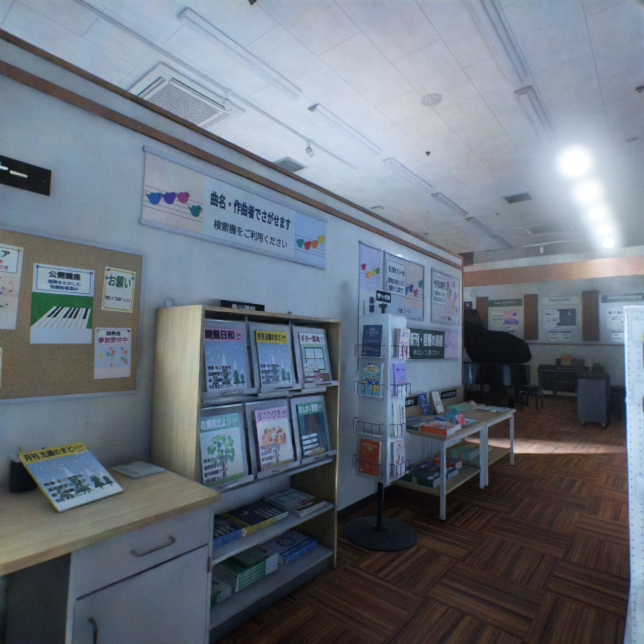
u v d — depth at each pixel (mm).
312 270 2701
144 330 1804
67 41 3325
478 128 4489
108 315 1674
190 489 1413
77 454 1445
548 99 3935
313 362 2211
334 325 2337
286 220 2506
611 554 2455
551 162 5256
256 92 3945
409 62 3473
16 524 1114
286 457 1992
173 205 1916
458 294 4687
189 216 1981
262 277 2355
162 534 1250
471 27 3075
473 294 11738
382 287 3391
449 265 4512
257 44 3308
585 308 10086
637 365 1365
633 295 9488
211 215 2080
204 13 3007
